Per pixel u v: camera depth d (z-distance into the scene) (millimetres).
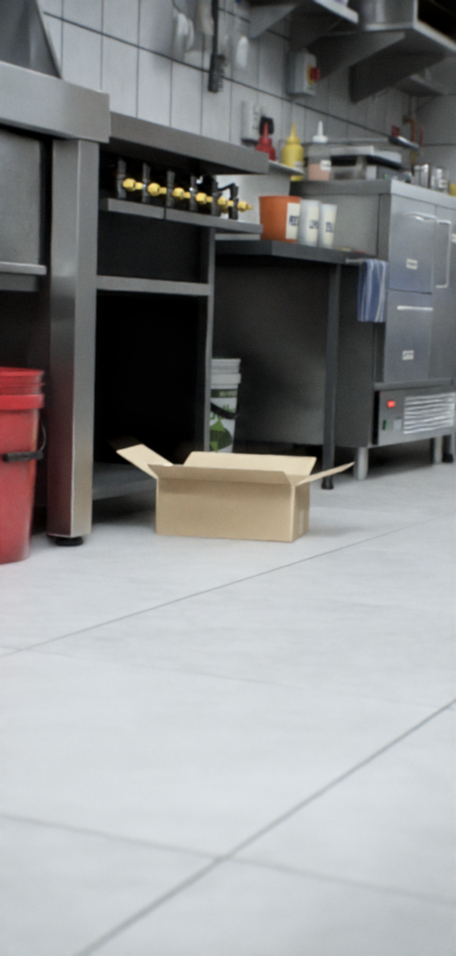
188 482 3254
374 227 4466
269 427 4655
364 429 4524
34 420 2850
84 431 3051
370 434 4529
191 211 3401
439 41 5479
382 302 4365
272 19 4980
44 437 2909
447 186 4994
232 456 3537
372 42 5346
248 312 4658
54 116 2852
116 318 3852
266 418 4657
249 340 4663
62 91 2871
